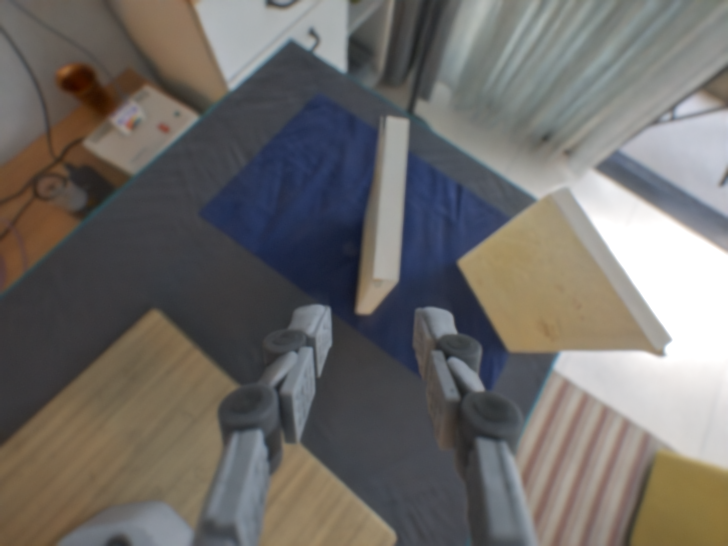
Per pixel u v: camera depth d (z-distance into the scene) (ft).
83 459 1.110
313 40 2.651
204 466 1.141
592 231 0.834
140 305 1.316
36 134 2.322
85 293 1.307
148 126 2.230
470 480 0.200
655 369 4.090
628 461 3.717
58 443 1.115
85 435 1.130
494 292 1.319
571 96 3.959
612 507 3.562
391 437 1.277
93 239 1.370
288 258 1.433
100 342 1.262
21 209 2.149
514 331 1.304
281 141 1.596
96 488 1.091
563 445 3.692
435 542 1.193
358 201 1.548
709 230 4.765
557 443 3.691
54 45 2.117
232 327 1.330
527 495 3.507
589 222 0.840
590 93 3.992
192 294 1.350
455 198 1.609
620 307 0.800
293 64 1.740
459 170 1.661
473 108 4.963
